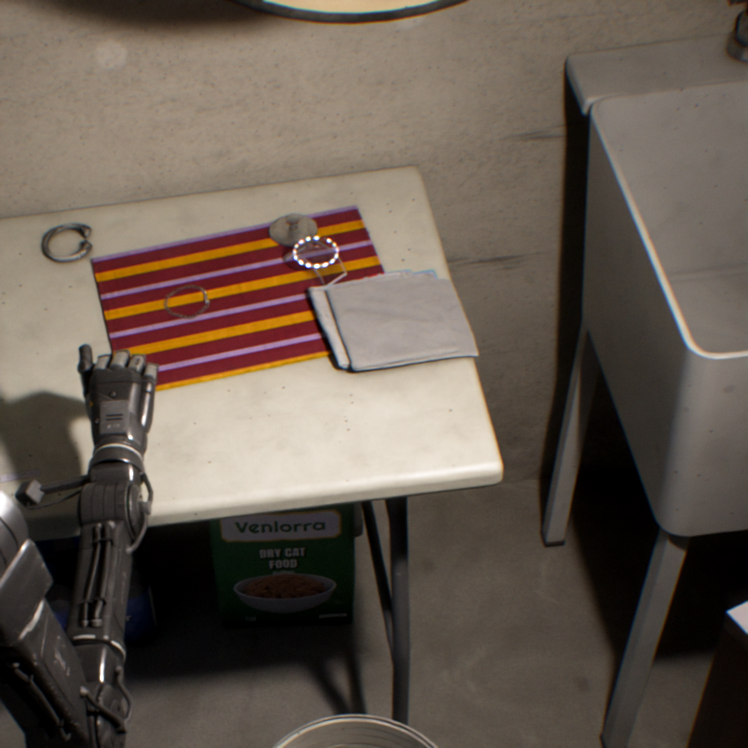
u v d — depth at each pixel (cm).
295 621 260.8
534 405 262.5
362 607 263.4
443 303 199.8
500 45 207.9
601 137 196.5
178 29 202.9
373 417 189.2
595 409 264.2
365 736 220.0
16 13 199.6
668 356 180.1
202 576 271.5
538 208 229.8
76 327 205.5
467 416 187.5
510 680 250.8
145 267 211.2
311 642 259.9
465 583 264.2
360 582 266.8
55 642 139.6
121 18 201.1
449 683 251.7
